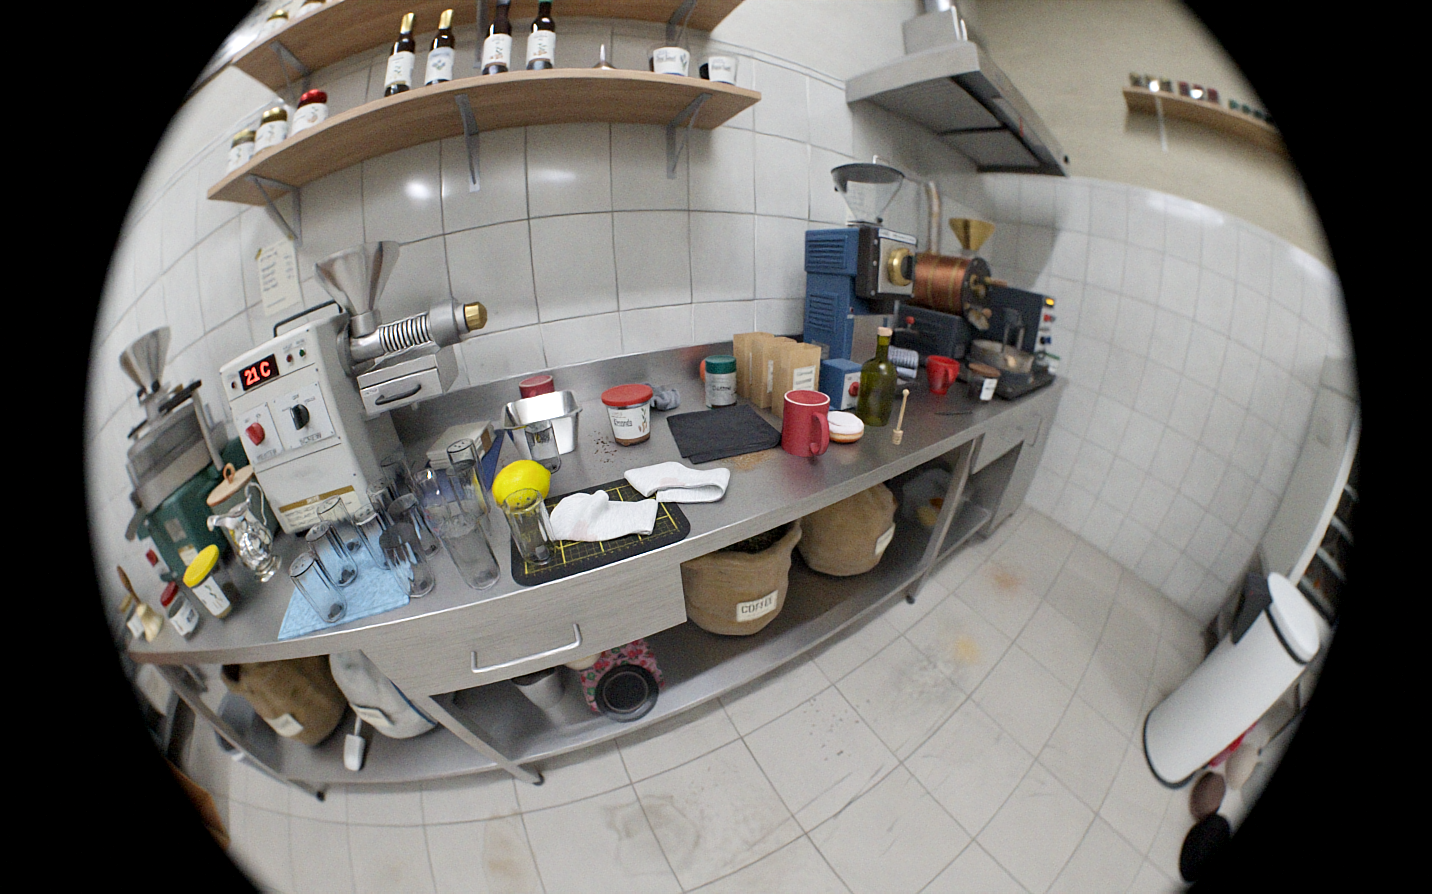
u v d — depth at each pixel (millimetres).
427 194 527
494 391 782
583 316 837
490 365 770
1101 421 1215
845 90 830
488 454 650
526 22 409
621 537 451
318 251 428
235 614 191
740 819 627
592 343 874
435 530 356
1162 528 924
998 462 1257
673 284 907
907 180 1093
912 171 1085
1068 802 414
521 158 596
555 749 615
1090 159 819
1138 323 923
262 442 291
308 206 362
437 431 741
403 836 375
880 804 618
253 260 311
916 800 604
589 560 413
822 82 789
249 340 375
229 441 336
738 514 497
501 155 571
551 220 698
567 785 676
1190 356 704
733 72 529
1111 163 731
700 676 821
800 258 1044
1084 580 1136
